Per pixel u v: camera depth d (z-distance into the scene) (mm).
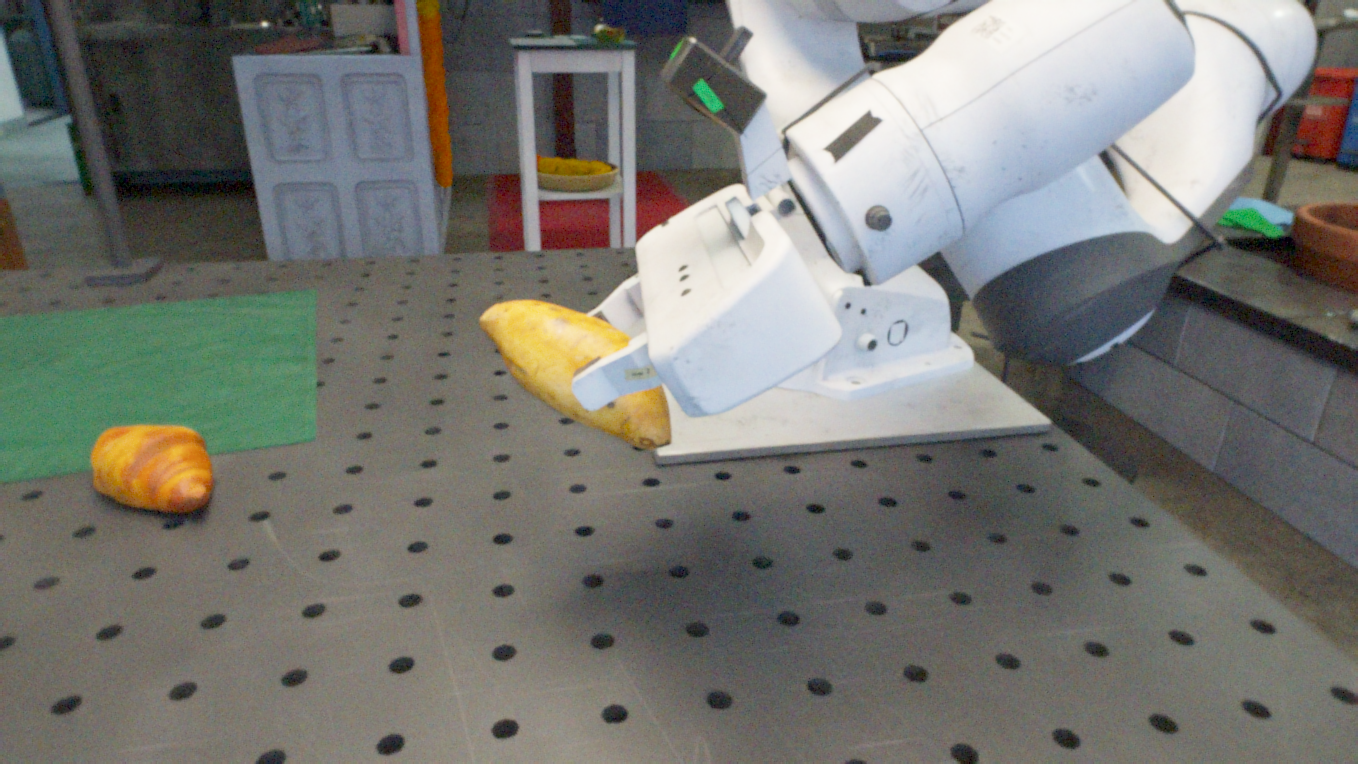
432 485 590
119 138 4574
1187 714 413
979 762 386
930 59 399
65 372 746
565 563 513
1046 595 504
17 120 6645
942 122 382
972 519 562
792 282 348
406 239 3506
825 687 432
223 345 806
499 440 649
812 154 394
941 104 384
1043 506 578
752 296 343
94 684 420
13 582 489
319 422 671
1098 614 478
